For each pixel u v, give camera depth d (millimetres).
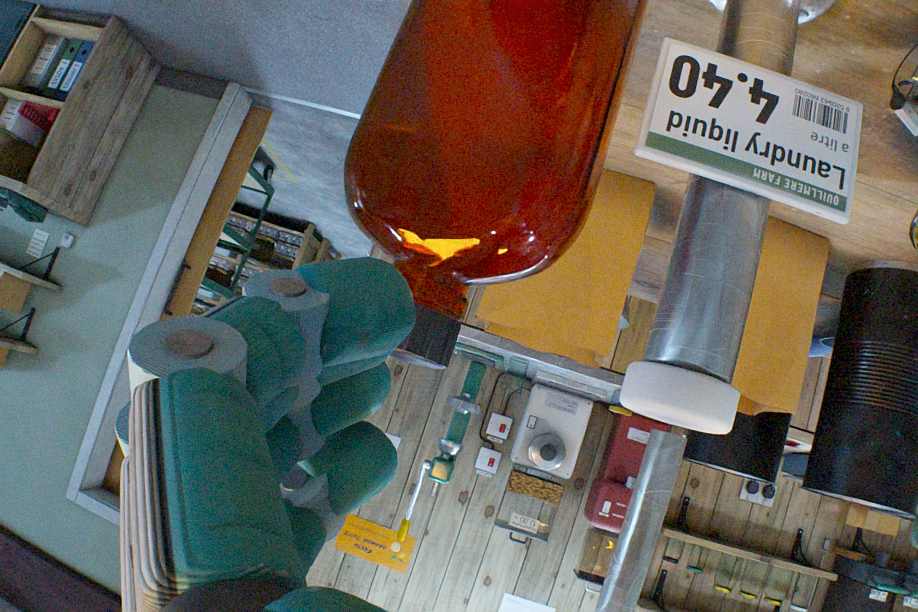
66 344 2643
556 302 480
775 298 463
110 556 2421
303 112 2980
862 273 489
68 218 2664
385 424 2466
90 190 2714
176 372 63
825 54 285
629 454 2206
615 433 2238
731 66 209
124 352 2602
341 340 89
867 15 248
